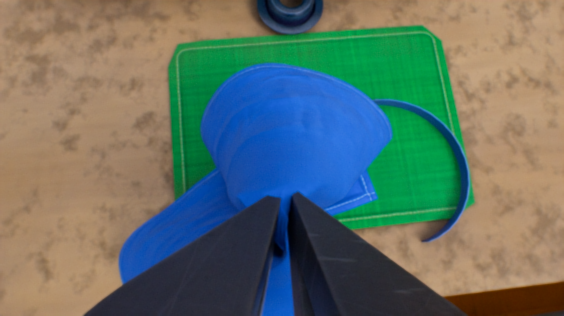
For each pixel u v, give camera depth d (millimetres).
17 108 277
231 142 164
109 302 51
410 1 315
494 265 272
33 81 282
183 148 276
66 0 298
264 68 213
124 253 228
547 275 273
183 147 276
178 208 240
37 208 263
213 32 299
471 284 269
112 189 269
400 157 283
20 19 292
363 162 193
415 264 269
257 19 304
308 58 296
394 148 285
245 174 122
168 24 298
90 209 265
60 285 253
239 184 120
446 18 314
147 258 193
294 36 300
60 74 285
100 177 270
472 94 300
